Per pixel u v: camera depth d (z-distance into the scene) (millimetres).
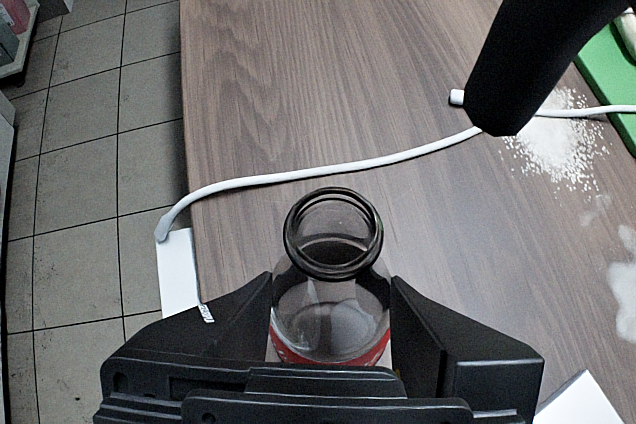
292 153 374
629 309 315
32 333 1200
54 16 1763
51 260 1299
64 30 1731
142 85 1579
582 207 352
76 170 1434
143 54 1645
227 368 87
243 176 366
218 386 89
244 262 336
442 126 385
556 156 372
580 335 309
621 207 352
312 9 445
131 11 1758
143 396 85
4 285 1261
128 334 1209
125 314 1234
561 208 352
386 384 86
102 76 1606
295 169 368
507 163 370
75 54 1664
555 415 273
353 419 75
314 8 446
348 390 84
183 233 397
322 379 88
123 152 1460
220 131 384
